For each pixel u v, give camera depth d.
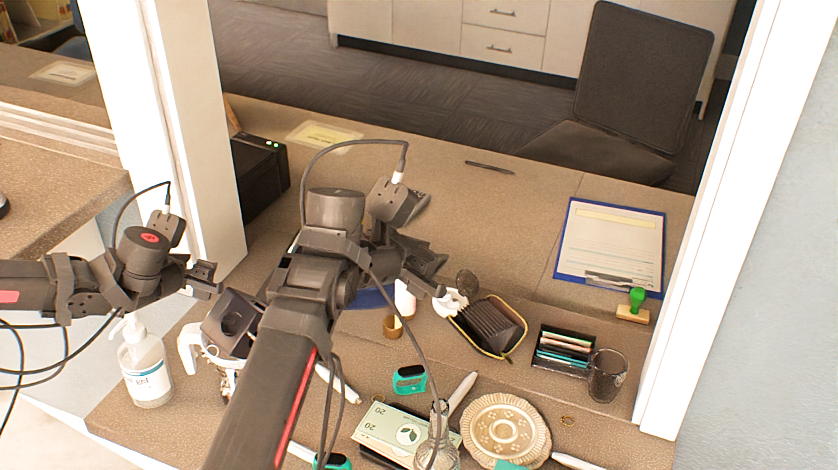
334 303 0.701
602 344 1.308
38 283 0.886
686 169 3.294
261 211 1.690
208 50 1.199
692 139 3.514
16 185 1.246
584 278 1.537
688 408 1.106
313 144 1.959
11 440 1.107
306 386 0.650
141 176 1.265
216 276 1.395
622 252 1.609
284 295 0.678
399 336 1.306
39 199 1.214
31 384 0.990
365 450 1.112
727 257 0.918
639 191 1.813
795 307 0.937
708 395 1.076
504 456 1.083
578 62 3.728
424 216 1.708
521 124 3.594
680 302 1.001
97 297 0.929
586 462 1.090
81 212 1.205
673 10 3.407
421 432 1.126
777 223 0.881
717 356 1.029
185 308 1.470
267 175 1.669
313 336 0.651
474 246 1.622
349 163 1.887
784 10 0.733
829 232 0.862
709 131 3.581
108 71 1.149
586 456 1.118
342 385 0.785
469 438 1.111
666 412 1.109
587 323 1.350
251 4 4.816
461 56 3.961
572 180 1.846
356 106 3.706
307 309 0.671
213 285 1.066
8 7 3.423
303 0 4.646
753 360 1.010
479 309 1.293
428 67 4.097
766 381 1.022
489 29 3.810
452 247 1.617
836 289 0.901
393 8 3.952
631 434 1.152
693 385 1.058
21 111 1.445
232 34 4.409
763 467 1.116
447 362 1.265
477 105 3.745
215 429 1.142
